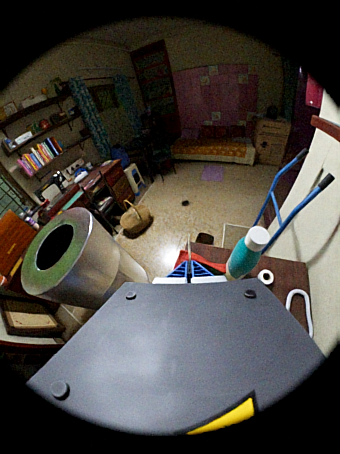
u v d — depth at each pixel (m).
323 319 0.193
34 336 0.701
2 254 0.705
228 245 1.302
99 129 1.593
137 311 0.054
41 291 0.393
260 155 2.073
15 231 0.818
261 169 2.045
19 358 0.682
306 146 0.553
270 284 0.368
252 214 1.473
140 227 1.743
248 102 1.787
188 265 0.130
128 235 1.712
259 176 1.923
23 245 0.898
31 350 0.542
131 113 2.116
